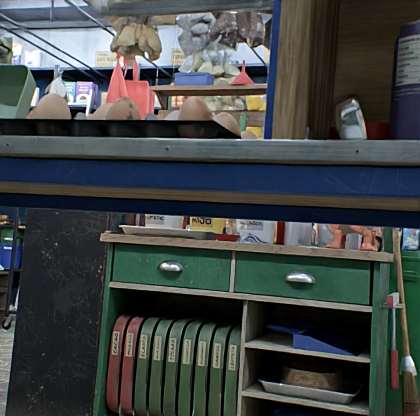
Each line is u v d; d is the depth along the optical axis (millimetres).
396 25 894
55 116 806
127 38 3601
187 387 2427
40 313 2821
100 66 7223
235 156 680
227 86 2774
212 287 2398
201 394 2408
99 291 2742
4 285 5696
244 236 2609
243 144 678
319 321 2707
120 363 2627
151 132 761
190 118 743
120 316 2599
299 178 669
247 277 2360
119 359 2519
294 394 2327
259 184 682
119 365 2521
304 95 731
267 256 2343
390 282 2815
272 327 2457
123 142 723
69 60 7755
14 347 2845
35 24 5899
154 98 6675
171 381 2449
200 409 2409
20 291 2861
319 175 663
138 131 783
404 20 891
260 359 2589
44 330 2807
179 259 2449
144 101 6107
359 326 2656
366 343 2632
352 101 682
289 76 681
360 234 2278
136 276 2498
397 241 2522
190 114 744
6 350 4461
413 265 2786
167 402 2450
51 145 751
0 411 2926
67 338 2770
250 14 3359
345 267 2254
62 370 2763
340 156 646
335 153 647
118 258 2529
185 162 711
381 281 2289
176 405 2579
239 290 2365
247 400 2429
